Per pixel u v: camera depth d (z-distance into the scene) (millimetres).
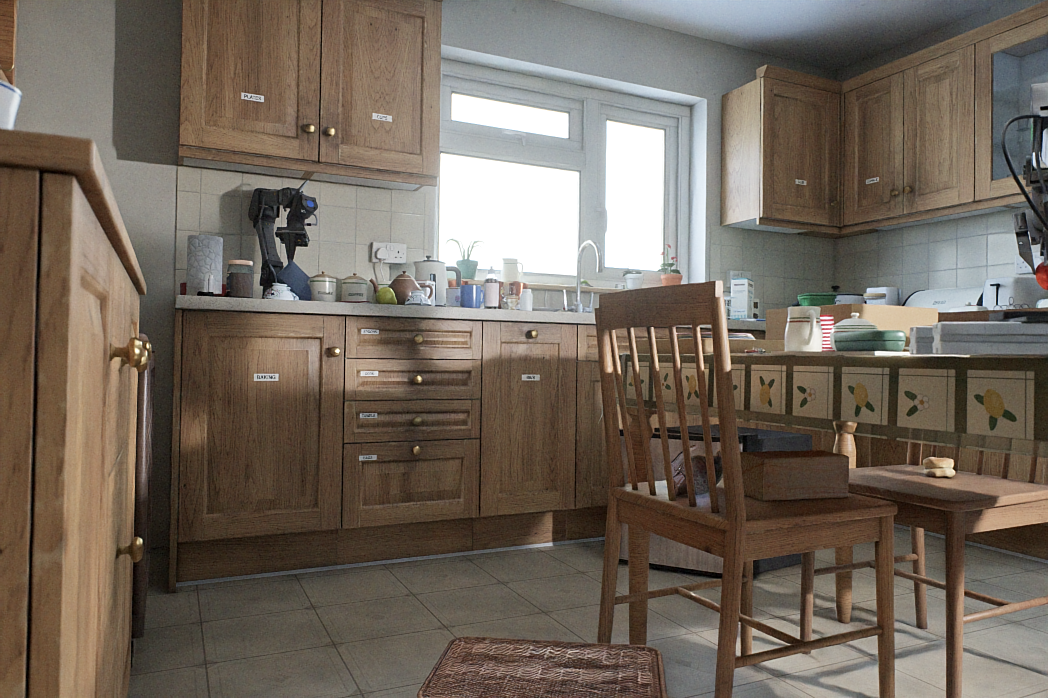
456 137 3459
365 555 2584
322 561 2520
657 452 2588
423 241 3236
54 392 487
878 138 3699
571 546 2888
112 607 955
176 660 1770
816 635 1992
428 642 1904
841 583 2086
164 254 2802
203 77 2573
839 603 2090
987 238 3506
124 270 1038
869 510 1444
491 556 2728
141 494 1662
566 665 1183
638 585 1779
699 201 3963
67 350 490
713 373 1556
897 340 1265
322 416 2461
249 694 1600
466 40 3341
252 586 2337
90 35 2704
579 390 2886
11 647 474
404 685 1654
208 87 2586
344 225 3088
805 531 1387
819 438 3444
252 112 2642
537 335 2774
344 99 2789
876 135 3710
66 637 508
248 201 2926
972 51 3270
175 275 2811
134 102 2764
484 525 2778
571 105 3751
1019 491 1649
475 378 2699
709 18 3695
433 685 1163
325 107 2752
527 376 2790
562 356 2855
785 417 3355
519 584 2398
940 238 3721
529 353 2796
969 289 3357
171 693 1599
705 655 1847
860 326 1553
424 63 2919
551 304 3505
